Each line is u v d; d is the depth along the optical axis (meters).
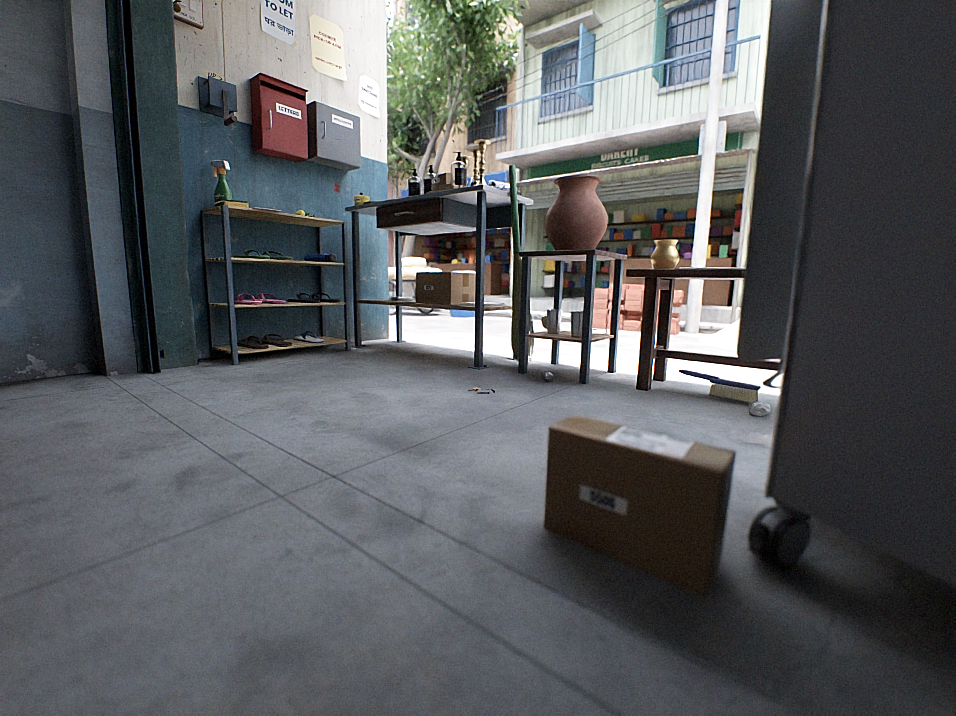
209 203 1.963
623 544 0.581
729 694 0.391
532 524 0.680
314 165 2.346
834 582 0.546
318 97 2.316
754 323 0.664
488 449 0.988
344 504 0.728
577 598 0.518
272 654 0.427
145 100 1.614
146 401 1.303
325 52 2.312
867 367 0.478
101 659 0.409
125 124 1.562
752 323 0.663
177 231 1.758
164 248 1.730
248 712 0.365
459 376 1.763
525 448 0.999
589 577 0.556
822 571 0.568
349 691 0.390
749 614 0.492
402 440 1.033
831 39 0.493
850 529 0.498
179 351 1.814
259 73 1.960
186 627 0.455
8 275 1.469
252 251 2.143
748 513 0.720
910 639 0.451
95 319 1.647
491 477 0.844
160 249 1.720
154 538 0.613
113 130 1.548
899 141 0.439
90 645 0.425
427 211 2.009
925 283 0.425
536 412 1.284
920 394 0.433
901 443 0.449
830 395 0.516
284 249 2.272
